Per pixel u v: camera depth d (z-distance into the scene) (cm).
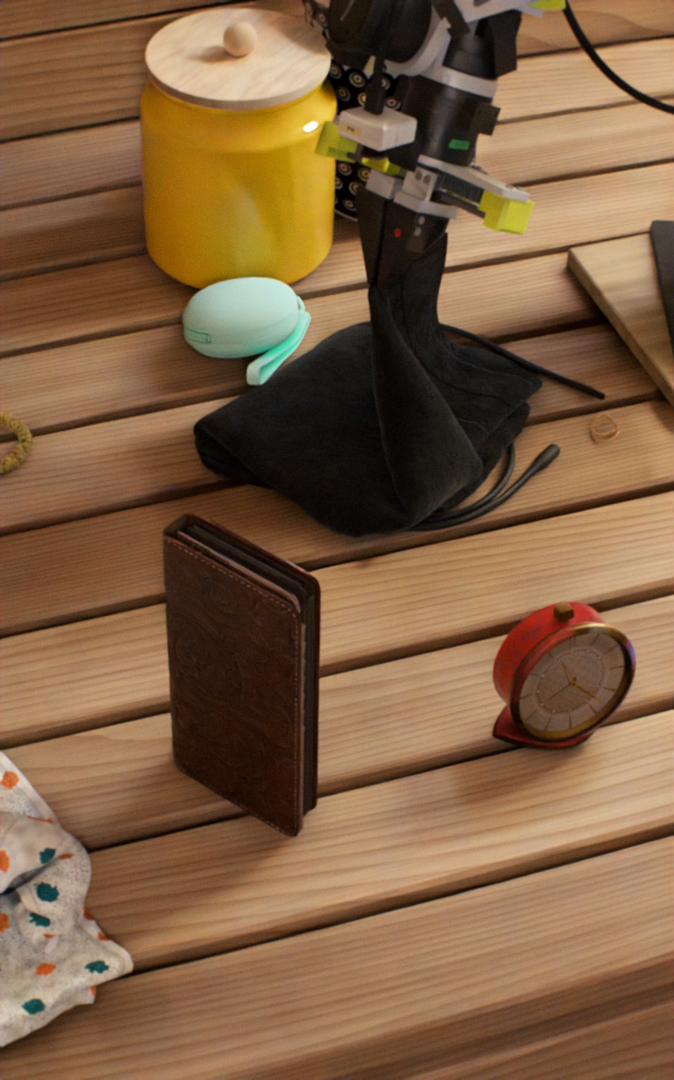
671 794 137.5
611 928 129.8
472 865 133.1
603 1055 132.2
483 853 133.8
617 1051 132.5
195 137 164.3
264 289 165.5
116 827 134.8
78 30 186.1
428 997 126.0
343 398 160.8
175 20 188.4
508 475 158.0
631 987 129.1
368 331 167.1
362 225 151.3
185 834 134.4
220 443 160.1
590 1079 133.6
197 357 168.0
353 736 140.6
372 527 152.0
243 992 125.9
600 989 128.1
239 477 157.8
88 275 175.3
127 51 188.8
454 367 162.2
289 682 125.6
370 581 150.8
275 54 166.4
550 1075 131.7
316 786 134.3
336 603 149.2
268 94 162.2
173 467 158.8
